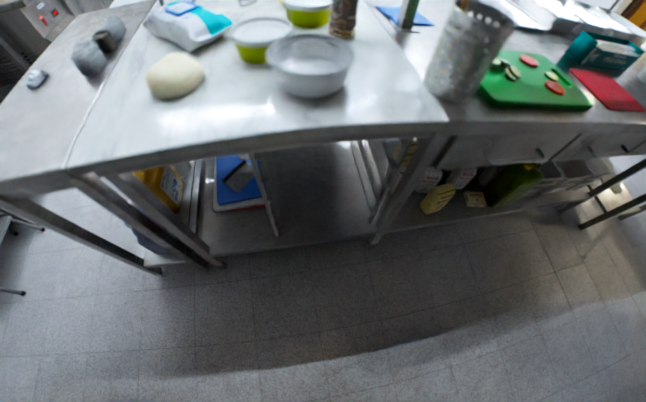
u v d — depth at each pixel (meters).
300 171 1.201
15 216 1.117
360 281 1.212
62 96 0.488
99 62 0.526
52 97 0.487
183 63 0.455
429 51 0.599
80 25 0.681
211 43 0.583
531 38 0.727
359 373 1.021
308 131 0.445
